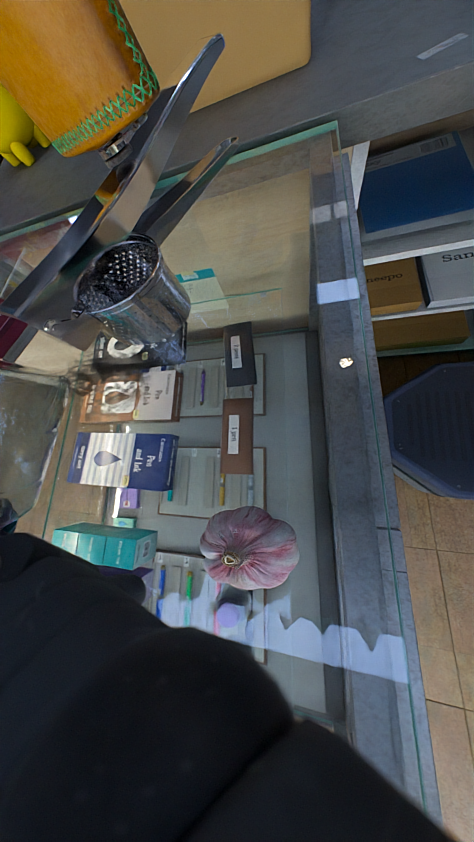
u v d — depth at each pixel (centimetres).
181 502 63.2
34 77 14.1
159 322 23.4
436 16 27.3
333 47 30.9
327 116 28.4
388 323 91.9
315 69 30.8
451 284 65.6
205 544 16.2
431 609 79.6
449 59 25.2
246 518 15.9
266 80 32.9
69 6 11.3
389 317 72.0
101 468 47.7
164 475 43.6
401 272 69.6
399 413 75.3
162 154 19.0
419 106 27.4
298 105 29.9
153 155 18.6
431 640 77.7
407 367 101.0
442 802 68.5
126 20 12.0
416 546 84.9
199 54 17.9
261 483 59.2
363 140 30.4
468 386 72.0
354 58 29.3
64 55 12.8
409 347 91.1
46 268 17.9
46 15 11.7
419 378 76.5
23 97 15.5
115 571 41.6
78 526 46.2
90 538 41.3
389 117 28.3
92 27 11.7
